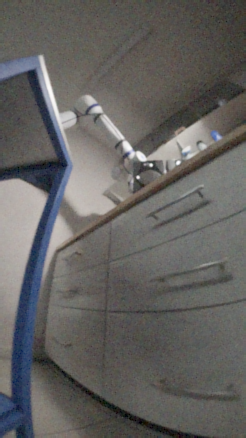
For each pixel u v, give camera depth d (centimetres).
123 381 32.0
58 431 16.3
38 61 18.7
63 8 60.5
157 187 54.1
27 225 106.4
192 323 28.6
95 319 52.8
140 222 56.0
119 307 46.9
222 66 111.0
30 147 37.7
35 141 36.3
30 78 20.5
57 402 32.2
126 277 50.3
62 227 127.5
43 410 24.9
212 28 70.8
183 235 40.7
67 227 131.0
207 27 71.8
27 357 17.5
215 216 35.0
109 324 46.7
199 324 27.3
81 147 187.7
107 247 65.6
